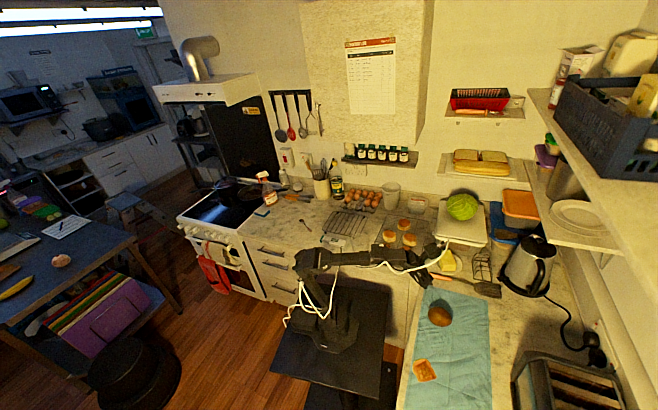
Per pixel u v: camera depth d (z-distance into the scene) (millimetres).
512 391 812
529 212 1244
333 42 1081
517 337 971
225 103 1511
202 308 2272
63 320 1659
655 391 649
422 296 1154
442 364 924
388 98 1115
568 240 854
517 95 1154
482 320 1037
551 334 967
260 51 1581
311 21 1071
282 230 1640
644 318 717
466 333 1002
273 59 1576
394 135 1196
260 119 1863
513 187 1421
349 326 1119
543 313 1034
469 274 1221
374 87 1113
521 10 1034
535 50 1082
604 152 552
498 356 926
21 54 3167
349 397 1429
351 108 1207
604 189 520
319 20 1056
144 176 4100
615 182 534
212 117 2046
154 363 1682
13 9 1392
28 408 1766
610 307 831
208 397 1702
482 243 1234
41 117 3084
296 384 1708
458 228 1322
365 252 887
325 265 855
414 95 1067
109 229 1863
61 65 3494
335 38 1069
